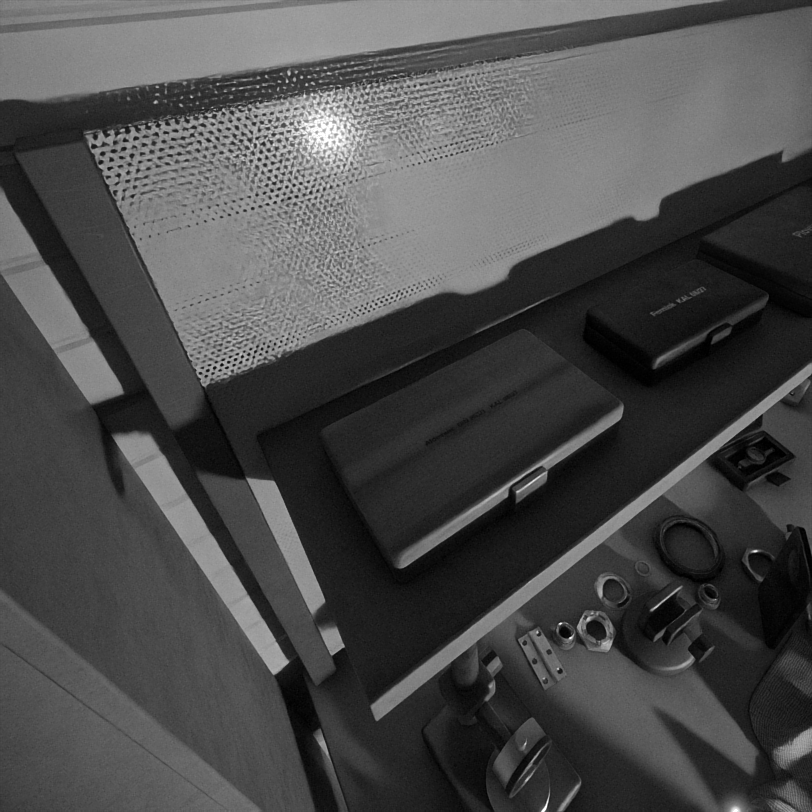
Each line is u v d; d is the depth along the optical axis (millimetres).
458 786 537
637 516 815
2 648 290
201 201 317
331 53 348
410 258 433
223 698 379
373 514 312
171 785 449
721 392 428
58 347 339
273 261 350
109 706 225
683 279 506
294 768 535
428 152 380
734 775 561
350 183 369
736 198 713
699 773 563
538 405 380
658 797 549
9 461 212
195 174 297
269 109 303
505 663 656
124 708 231
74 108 284
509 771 452
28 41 262
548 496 355
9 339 264
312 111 318
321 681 644
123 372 369
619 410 375
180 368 340
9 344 261
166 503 446
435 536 302
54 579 209
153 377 332
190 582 424
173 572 385
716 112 588
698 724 598
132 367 371
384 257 402
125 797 420
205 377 375
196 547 487
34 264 309
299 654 586
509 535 333
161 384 337
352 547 330
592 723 602
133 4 279
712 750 579
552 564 304
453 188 409
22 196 290
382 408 384
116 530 302
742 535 782
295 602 534
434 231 434
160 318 316
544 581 310
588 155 499
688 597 712
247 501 429
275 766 455
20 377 258
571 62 417
